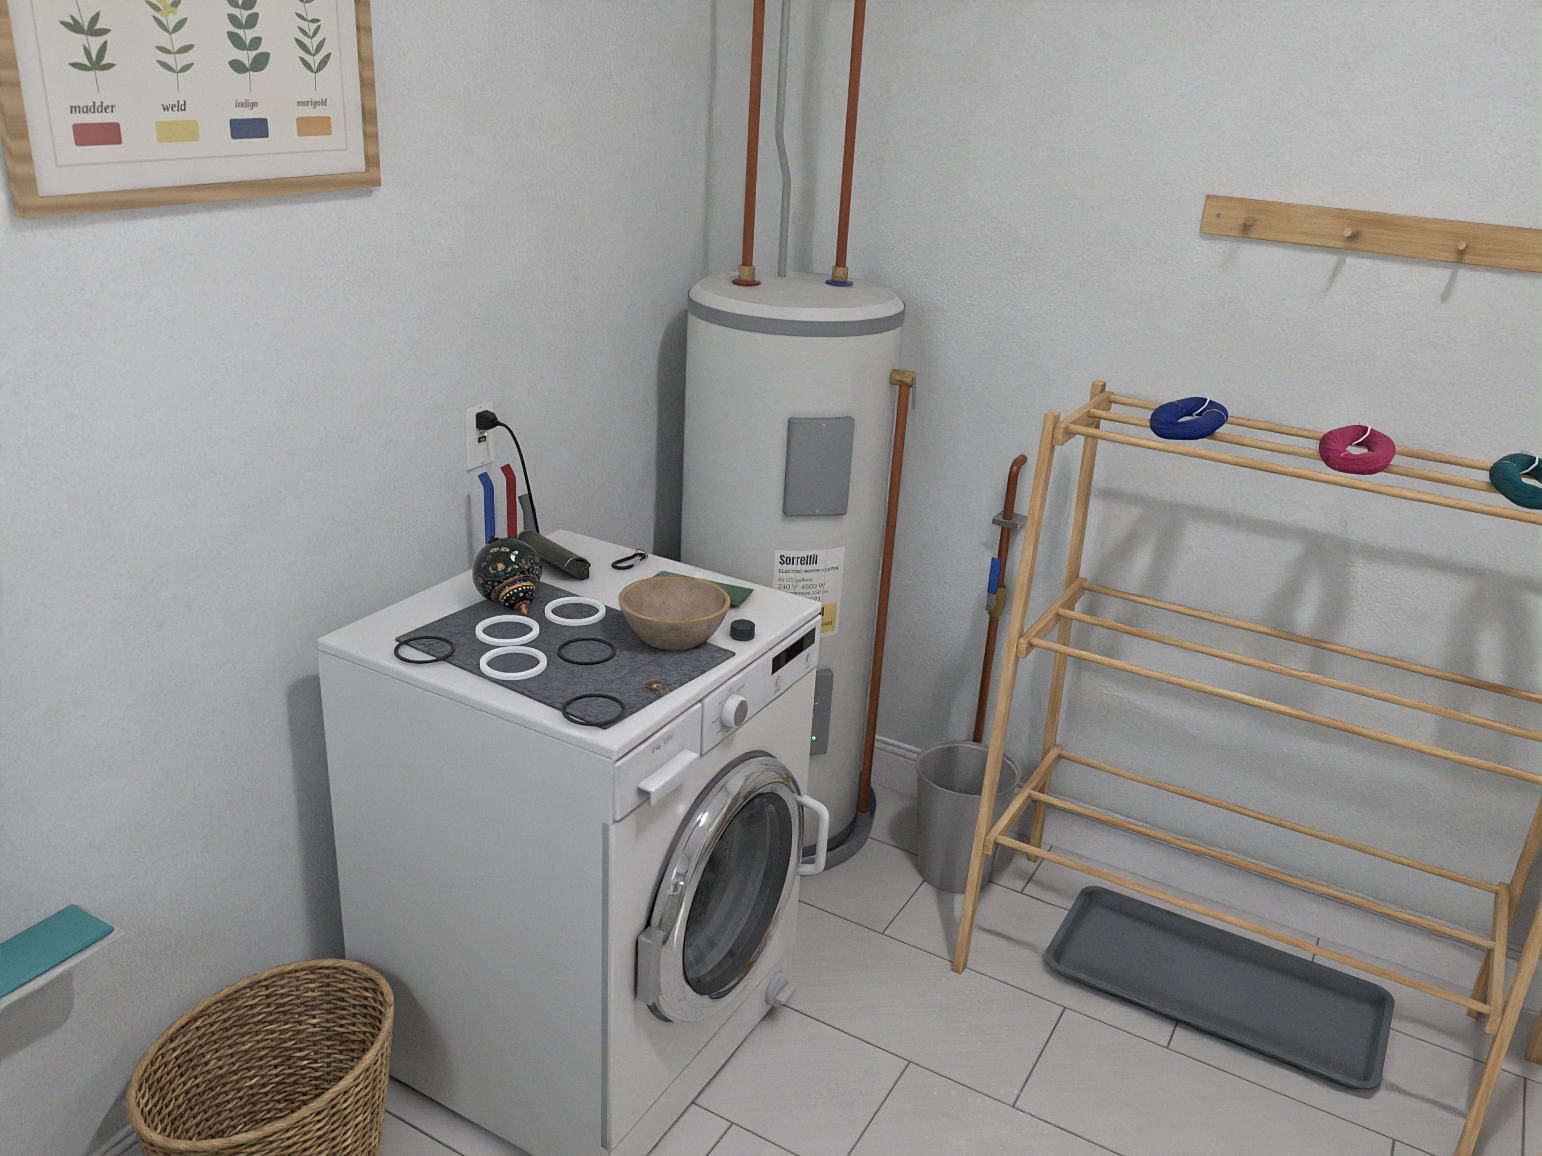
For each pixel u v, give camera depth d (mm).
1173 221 2477
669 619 2064
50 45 1476
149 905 1914
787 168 2638
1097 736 2908
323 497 2020
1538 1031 2434
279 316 1863
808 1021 2456
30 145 1475
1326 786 2677
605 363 2587
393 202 2000
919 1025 2462
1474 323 2276
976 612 2964
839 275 2638
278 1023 2108
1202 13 2339
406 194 2019
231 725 1968
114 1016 1907
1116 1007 2538
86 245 1585
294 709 2074
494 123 2151
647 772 1802
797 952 2639
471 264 2184
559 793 1798
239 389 1833
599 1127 1995
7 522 1582
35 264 1536
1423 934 2657
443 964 2067
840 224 2605
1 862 1686
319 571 2050
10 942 1695
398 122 1970
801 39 2740
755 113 2470
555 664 1920
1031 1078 2351
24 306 1537
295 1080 2149
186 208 1692
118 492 1705
